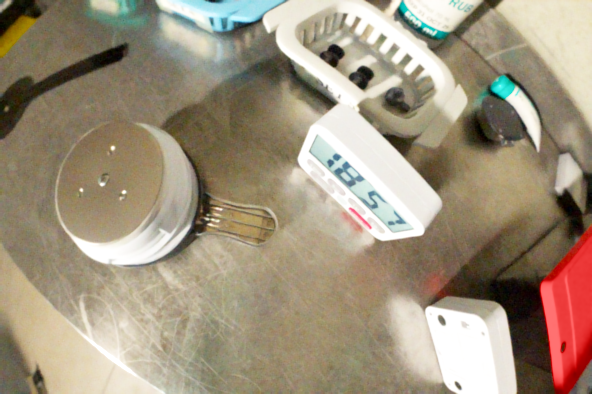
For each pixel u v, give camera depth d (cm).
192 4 14.1
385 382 22.5
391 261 22.9
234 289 19.3
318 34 20.1
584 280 19.1
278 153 20.5
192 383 18.1
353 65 22.2
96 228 10.8
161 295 17.7
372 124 22.4
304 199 21.0
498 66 27.9
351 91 17.6
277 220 20.4
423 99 22.6
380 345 22.5
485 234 26.3
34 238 14.2
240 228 18.6
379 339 22.5
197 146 18.7
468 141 26.2
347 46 22.1
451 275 24.8
